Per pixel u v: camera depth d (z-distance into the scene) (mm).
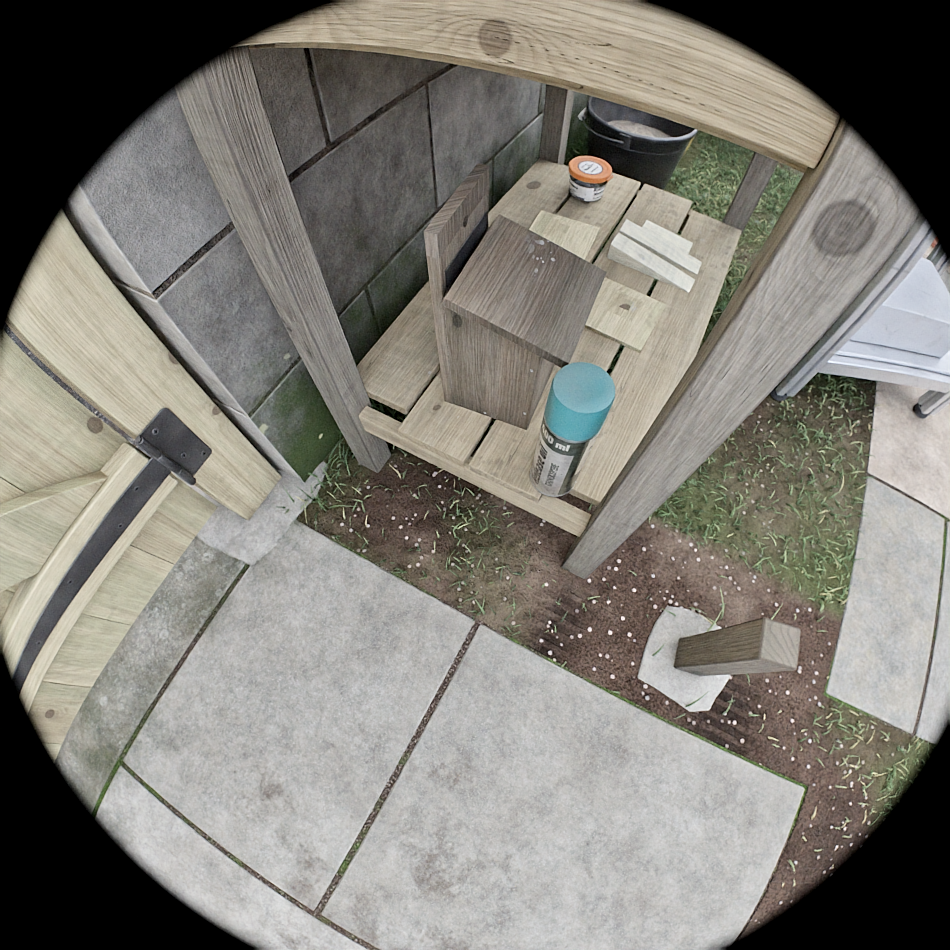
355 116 508
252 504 766
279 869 569
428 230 400
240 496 727
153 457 522
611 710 671
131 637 693
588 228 794
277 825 594
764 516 806
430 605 731
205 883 549
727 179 1249
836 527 800
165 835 573
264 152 323
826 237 173
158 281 395
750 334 235
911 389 944
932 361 786
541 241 510
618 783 629
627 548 777
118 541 531
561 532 786
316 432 771
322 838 590
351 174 558
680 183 1226
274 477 791
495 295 467
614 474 609
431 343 695
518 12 161
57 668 525
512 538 780
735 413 289
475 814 610
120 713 643
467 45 185
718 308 1006
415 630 715
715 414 299
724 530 793
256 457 722
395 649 702
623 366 684
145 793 597
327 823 599
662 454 365
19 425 376
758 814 607
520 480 603
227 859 569
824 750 644
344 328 711
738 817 606
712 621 708
